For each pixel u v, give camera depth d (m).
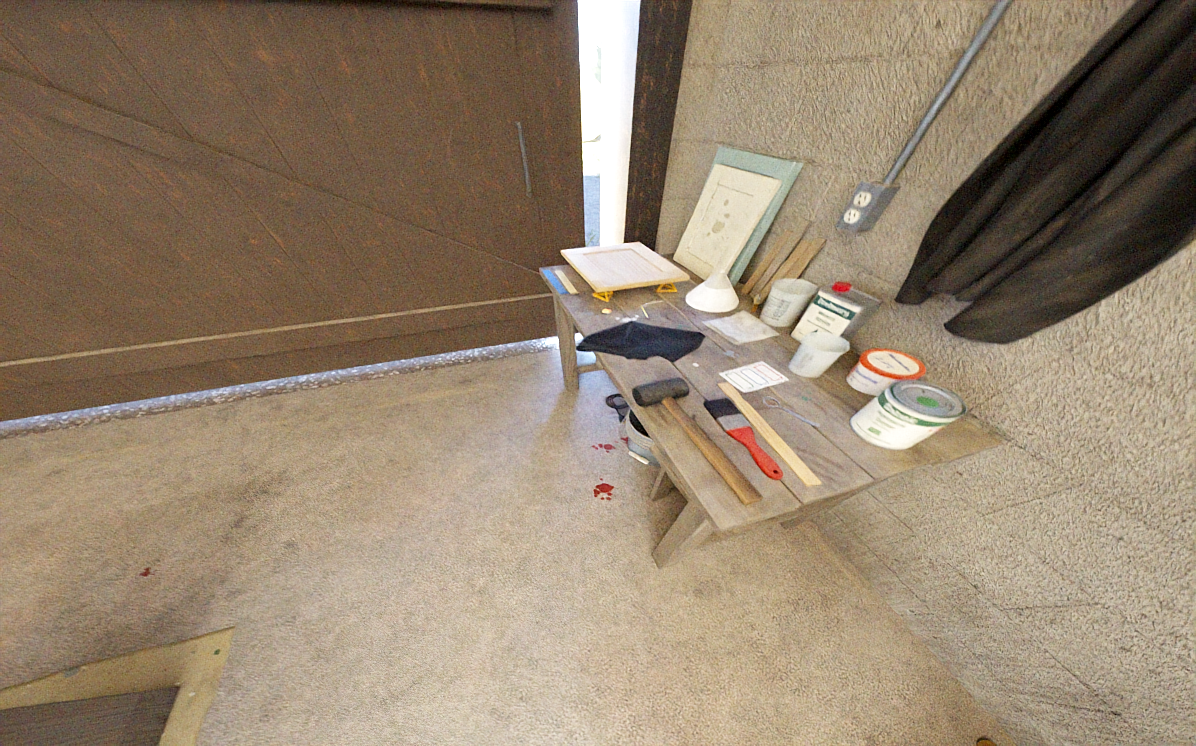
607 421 1.614
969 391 0.698
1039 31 0.490
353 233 1.350
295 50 0.951
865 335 0.858
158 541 1.187
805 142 0.845
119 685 0.903
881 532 0.994
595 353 0.884
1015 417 0.644
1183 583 0.526
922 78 0.617
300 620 1.014
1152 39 0.369
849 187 0.785
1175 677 0.563
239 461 1.437
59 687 0.900
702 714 0.866
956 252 0.593
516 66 1.100
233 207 1.185
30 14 0.802
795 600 1.058
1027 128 0.494
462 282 1.646
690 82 1.031
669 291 1.109
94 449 1.482
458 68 1.068
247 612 1.029
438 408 1.675
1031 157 0.482
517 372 1.884
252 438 1.530
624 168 1.194
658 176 1.217
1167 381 0.484
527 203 1.442
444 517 1.256
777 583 1.094
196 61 0.920
